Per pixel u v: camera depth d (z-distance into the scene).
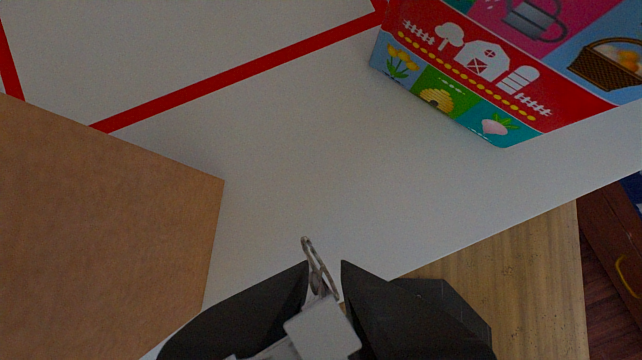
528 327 0.464
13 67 0.367
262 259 0.334
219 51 0.367
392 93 0.357
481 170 0.344
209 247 0.326
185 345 0.068
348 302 0.122
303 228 0.338
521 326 0.464
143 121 0.356
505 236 0.482
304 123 0.354
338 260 0.333
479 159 0.345
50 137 0.130
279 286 0.105
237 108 0.357
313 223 0.338
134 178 0.189
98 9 0.376
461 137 0.349
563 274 0.473
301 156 0.349
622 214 1.000
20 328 0.124
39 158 0.126
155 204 0.217
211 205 0.316
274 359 0.056
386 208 0.339
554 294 0.470
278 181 0.345
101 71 0.365
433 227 0.336
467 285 0.473
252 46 0.367
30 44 0.371
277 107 0.357
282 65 0.364
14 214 0.117
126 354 0.199
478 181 0.342
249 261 0.334
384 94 0.357
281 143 0.351
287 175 0.346
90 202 0.156
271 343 0.078
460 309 0.460
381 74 0.360
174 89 0.361
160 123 0.356
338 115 0.354
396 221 0.337
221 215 0.341
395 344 0.068
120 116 0.357
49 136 0.130
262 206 0.341
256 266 0.333
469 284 0.473
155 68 0.365
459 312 0.459
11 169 0.115
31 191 0.123
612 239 1.078
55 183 0.134
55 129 0.132
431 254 0.332
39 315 0.132
